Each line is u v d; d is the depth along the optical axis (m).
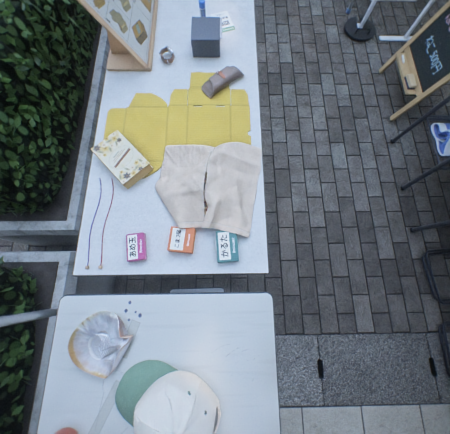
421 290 1.410
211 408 0.555
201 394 0.553
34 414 0.830
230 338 0.653
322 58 1.882
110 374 0.625
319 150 1.656
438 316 1.372
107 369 0.610
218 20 0.928
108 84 0.927
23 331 0.830
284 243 1.473
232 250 0.733
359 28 1.882
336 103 1.766
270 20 1.985
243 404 0.611
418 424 1.227
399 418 1.233
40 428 0.590
